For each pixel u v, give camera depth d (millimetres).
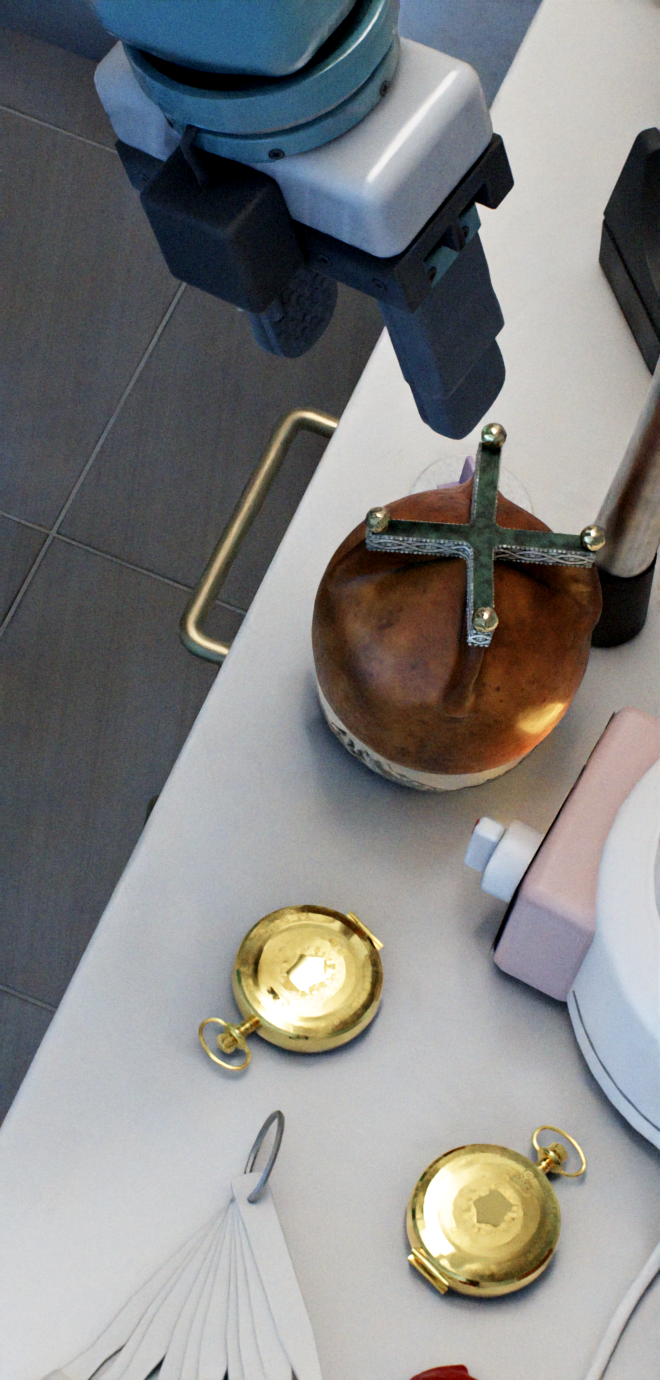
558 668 1048
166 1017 1049
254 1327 989
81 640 2102
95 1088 1034
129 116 863
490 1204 1016
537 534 1029
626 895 1008
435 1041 1057
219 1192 1022
